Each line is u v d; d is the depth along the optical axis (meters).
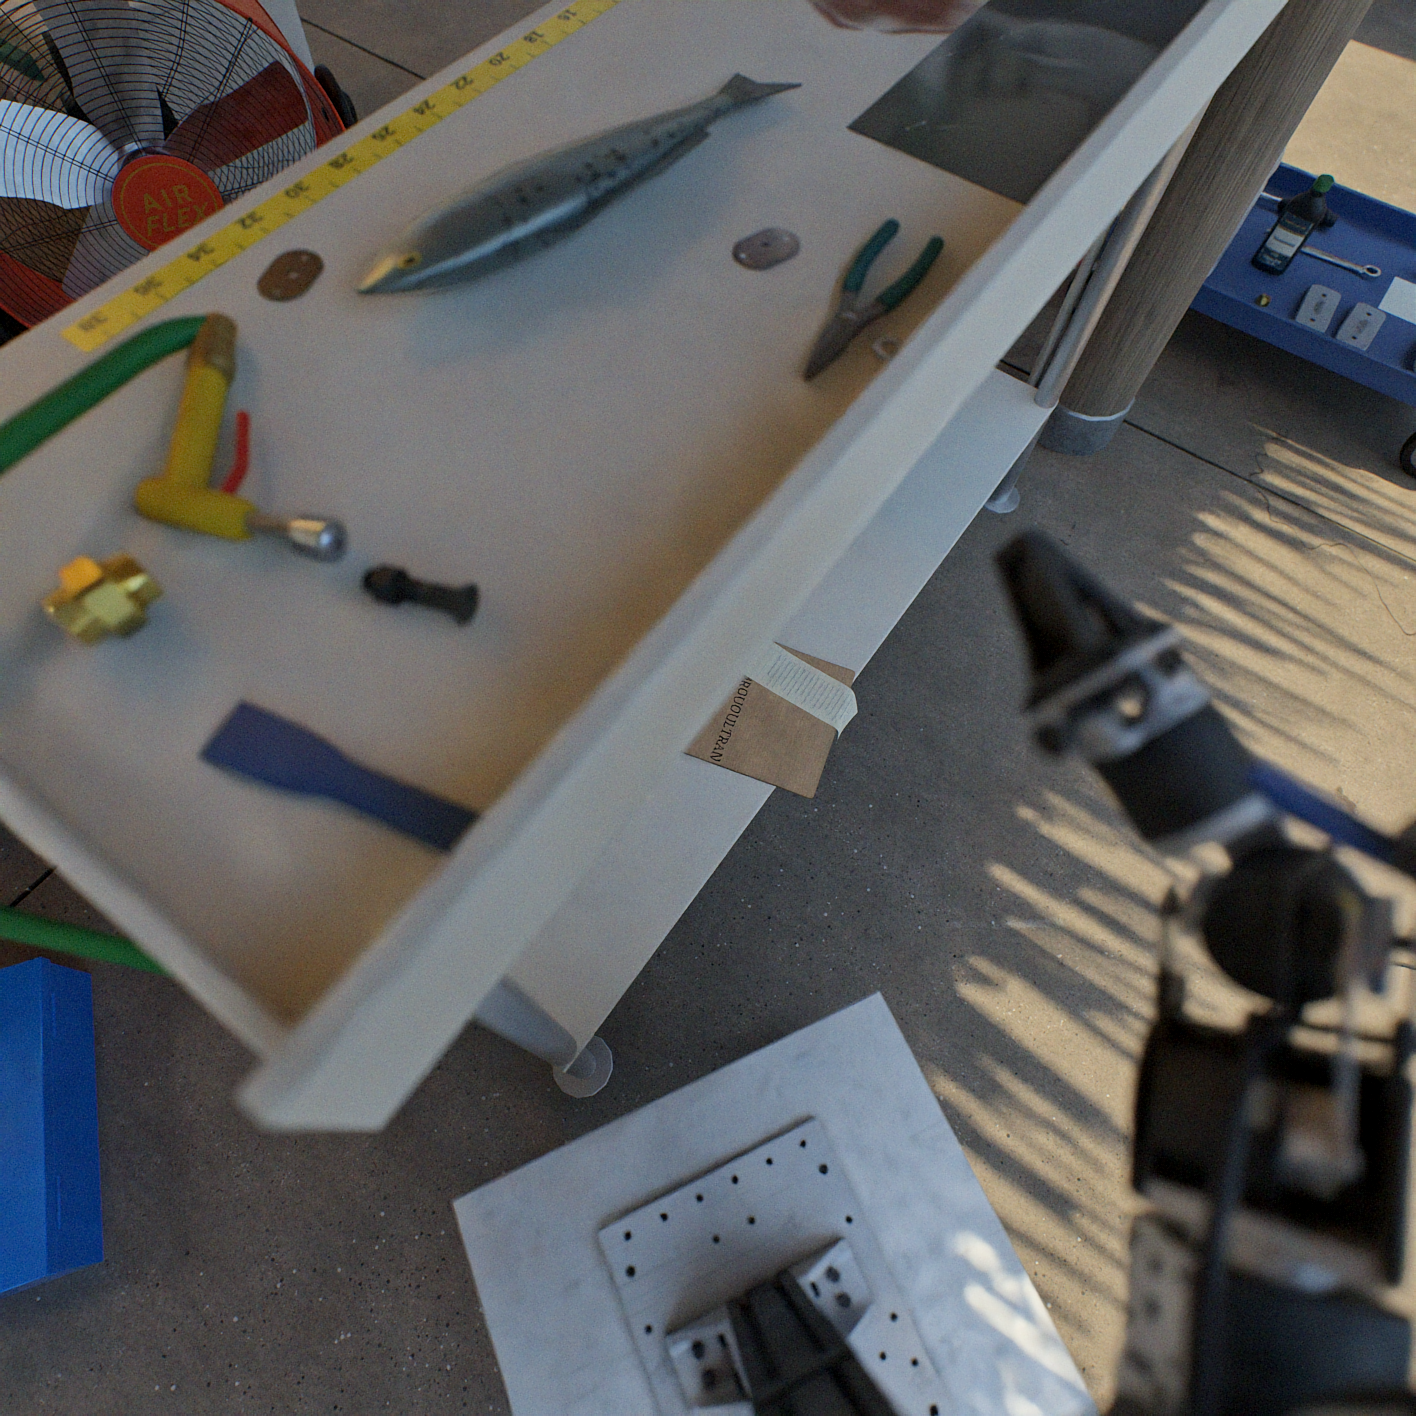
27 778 0.488
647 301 0.678
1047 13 0.884
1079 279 1.591
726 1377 0.706
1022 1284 0.756
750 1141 0.800
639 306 0.675
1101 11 0.889
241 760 0.489
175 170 1.398
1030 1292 0.754
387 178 0.737
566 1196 0.776
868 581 1.349
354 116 1.557
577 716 0.393
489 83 0.802
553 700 0.520
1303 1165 0.304
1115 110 0.620
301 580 0.553
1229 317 1.770
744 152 0.767
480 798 0.490
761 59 0.834
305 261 0.683
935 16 0.877
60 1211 1.078
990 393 1.538
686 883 1.127
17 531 0.563
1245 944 0.347
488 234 0.630
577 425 0.618
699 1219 0.762
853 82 0.821
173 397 0.619
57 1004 1.200
